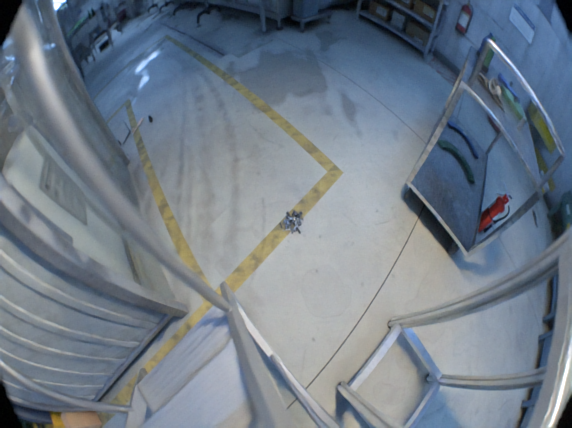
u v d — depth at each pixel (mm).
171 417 376
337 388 825
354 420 750
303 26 2090
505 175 1367
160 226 1154
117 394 707
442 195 1004
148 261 1063
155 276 1030
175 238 1124
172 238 1124
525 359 601
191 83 1749
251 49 1968
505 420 437
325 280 1039
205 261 1075
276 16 1963
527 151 403
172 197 1234
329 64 1821
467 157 1142
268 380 389
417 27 1944
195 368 646
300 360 887
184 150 1389
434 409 703
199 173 1302
